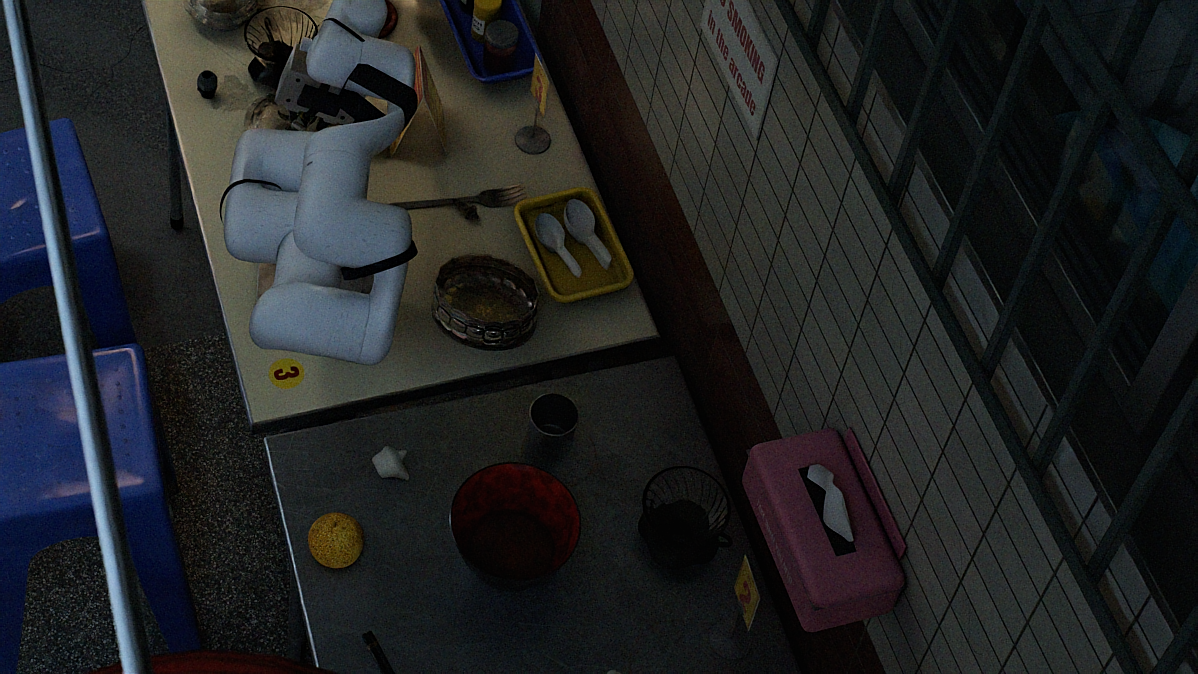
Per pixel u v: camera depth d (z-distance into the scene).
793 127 2.449
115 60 4.206
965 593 2.189
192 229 3.928
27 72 0.808
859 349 2.362
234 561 3.462
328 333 2.492
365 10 2.706
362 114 2.686
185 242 3.906
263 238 2.652
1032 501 2.007
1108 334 1.753
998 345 1.950
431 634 2.626
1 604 3.121
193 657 0.770
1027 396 1.983
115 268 3.401
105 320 3.469
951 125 2.147
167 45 3.282
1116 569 1.869
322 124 2.894
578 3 3.227
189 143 3.148
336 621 2.630
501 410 2.861
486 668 2.600
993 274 2.017
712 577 2.708
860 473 2.404
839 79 2.297
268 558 3.470
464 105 3.238
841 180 2.336
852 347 2.381
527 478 2.710
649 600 2.679
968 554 2.166
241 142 2.748
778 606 2.766
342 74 2.656
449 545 2.714
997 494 2.078
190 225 3.934
